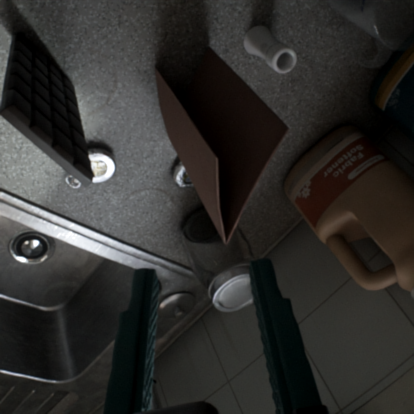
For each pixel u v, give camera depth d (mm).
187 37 448
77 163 302
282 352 162
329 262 646
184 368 764
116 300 772
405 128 531
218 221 375
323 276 644
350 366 555
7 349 732
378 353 536
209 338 752
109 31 414
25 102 278
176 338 796
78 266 831
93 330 789
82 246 576
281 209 676
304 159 610
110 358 767
